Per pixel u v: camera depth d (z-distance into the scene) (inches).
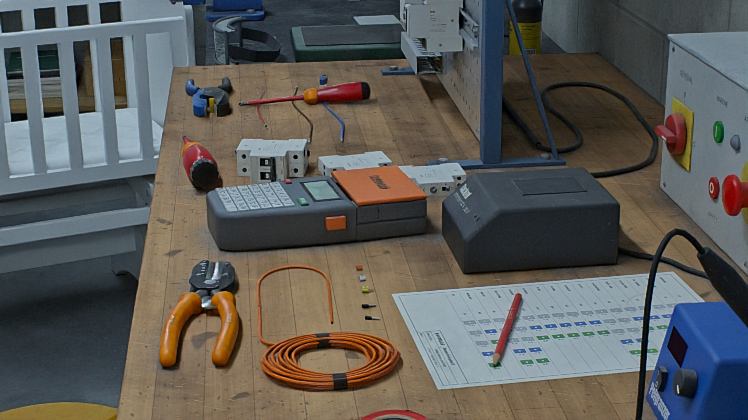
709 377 38.57
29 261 131.72
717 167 55.57
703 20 70.91
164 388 44.24
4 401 119.19
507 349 46.78
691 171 58.81
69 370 124.99
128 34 119.90
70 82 119.00
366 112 77.23
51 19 182.37
